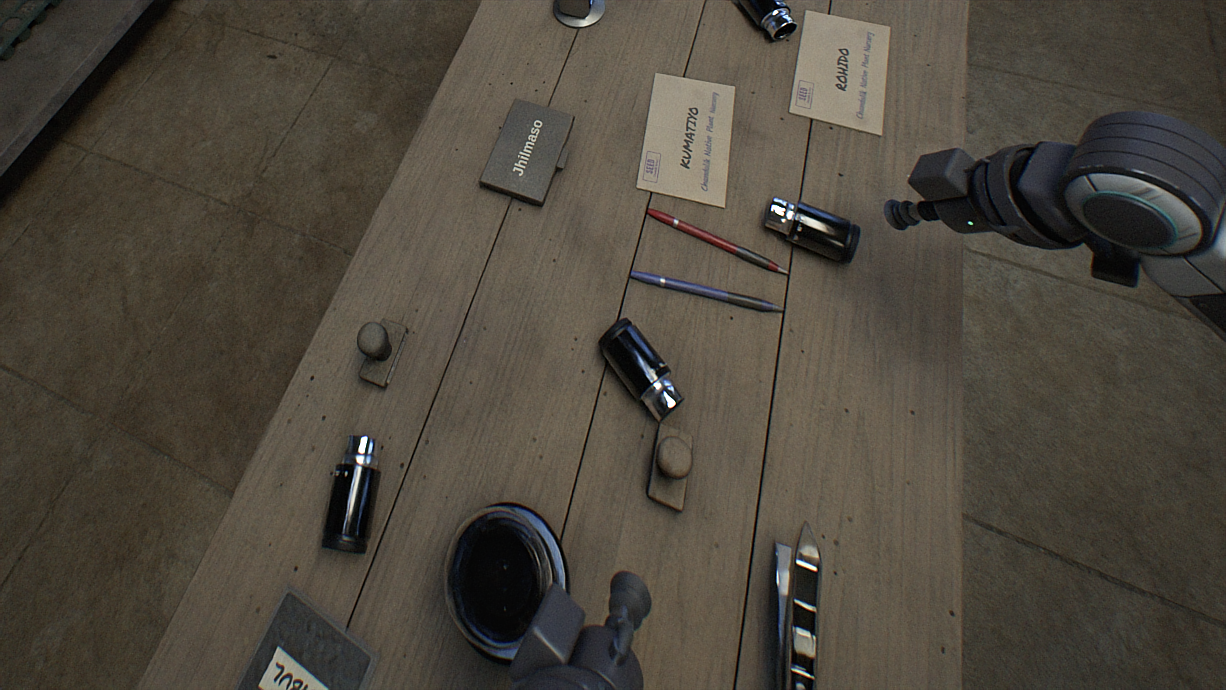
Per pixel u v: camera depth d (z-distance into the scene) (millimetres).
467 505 630
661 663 556
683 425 644
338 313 743
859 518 592
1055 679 1059
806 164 774
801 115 807
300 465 666
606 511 615
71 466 1396
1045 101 1578
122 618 1244
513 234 768
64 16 1748
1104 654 1067
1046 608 1104
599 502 619
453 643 578
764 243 729
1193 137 444
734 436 635
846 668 543
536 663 380
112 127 1870
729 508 606
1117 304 1330
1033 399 1259
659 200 770
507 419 664
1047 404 1252
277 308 1519
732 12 908
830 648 550
